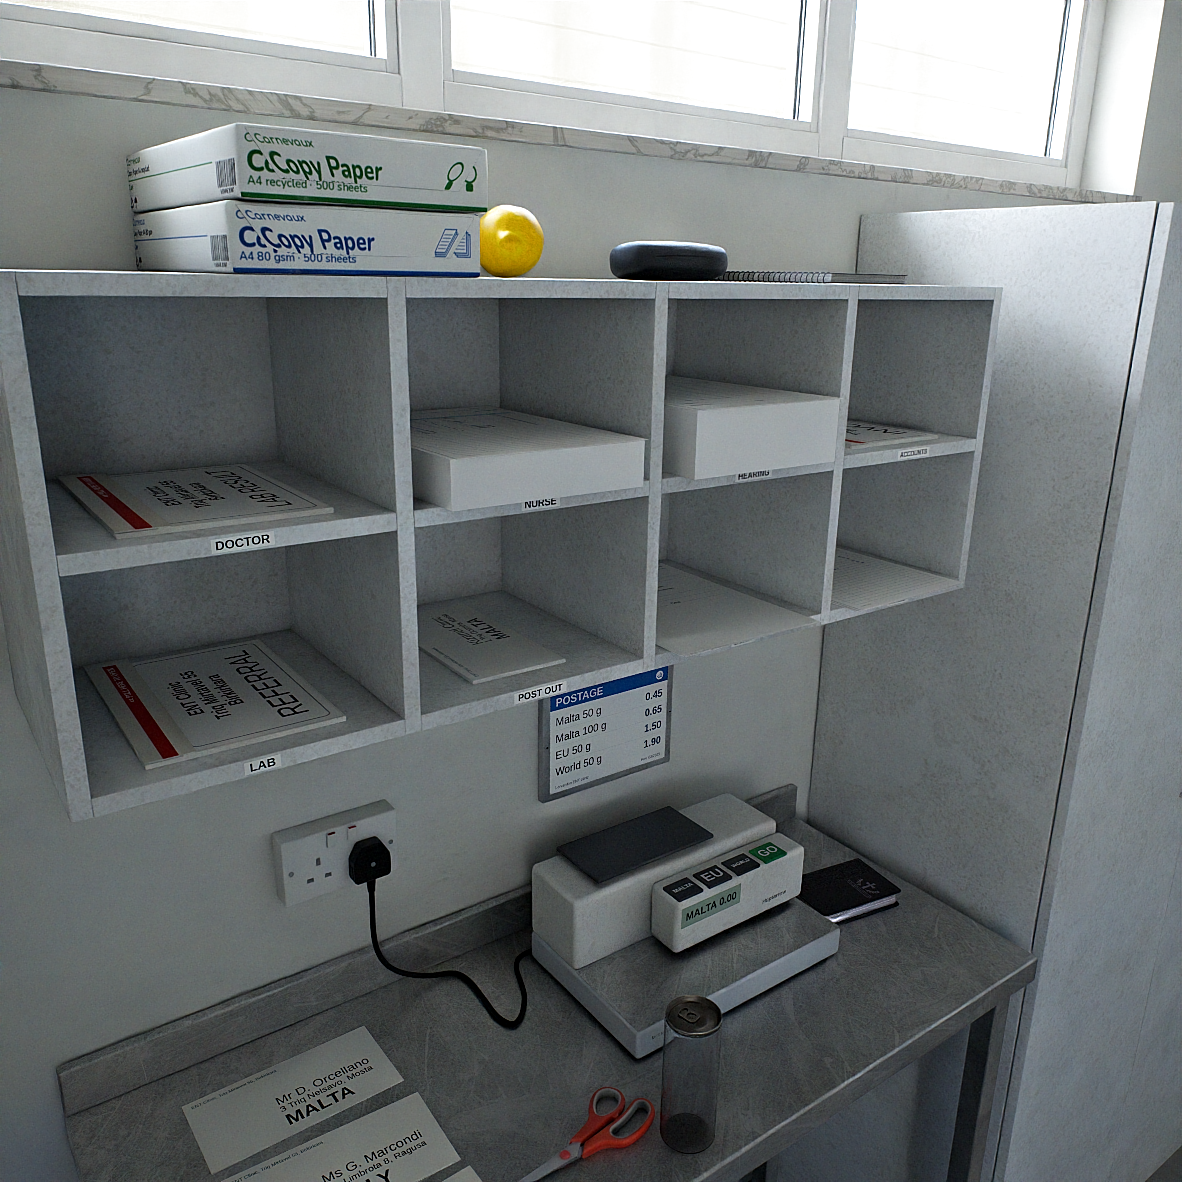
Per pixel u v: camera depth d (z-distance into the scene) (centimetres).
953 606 149.8
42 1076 110.8
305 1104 113.9
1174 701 152.1
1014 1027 152.9
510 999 131.2
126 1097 114.6
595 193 124.4
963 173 180.8
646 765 152.7
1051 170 195.9
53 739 76.6
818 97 157.0
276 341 102.9
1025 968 139.8
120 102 92.5
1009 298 134.9
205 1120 111.5
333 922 128.2
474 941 140.4
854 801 172.1
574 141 118.7
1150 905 167.0
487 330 119.2
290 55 110.7
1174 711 153.0
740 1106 115.0
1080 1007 160.1
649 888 134.0
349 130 105.1
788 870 141.7
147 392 99.0
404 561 87.3
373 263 79.3
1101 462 128.3
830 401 111.0
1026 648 141.1
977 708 149.2
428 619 116.6
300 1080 117.2
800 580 124.5
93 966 111.2
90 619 101.1
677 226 133.0
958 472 135.6
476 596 126.5
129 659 104.0
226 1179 104.3
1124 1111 184.7
